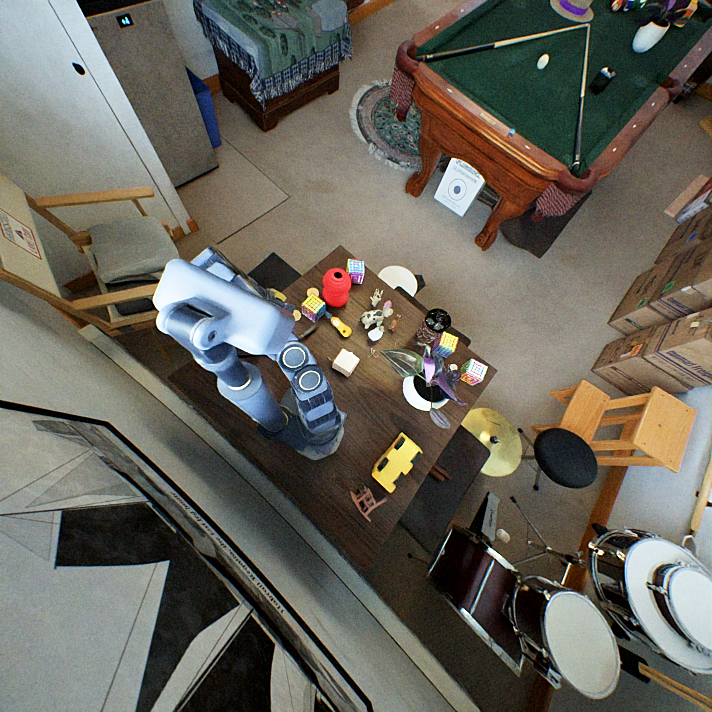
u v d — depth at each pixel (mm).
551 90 1954
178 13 2163
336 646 779
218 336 230
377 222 2419
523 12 2199
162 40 1660
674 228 2899
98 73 1336
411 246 2390
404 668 1134
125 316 1403
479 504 1752
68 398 770
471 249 2479
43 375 788
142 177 1674
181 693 342
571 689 1405
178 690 341
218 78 2540
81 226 1621
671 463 1502
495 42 2035
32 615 295
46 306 1568
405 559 1590
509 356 2160
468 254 2455
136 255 1425
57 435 566
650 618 1049
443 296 2264
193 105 1927
